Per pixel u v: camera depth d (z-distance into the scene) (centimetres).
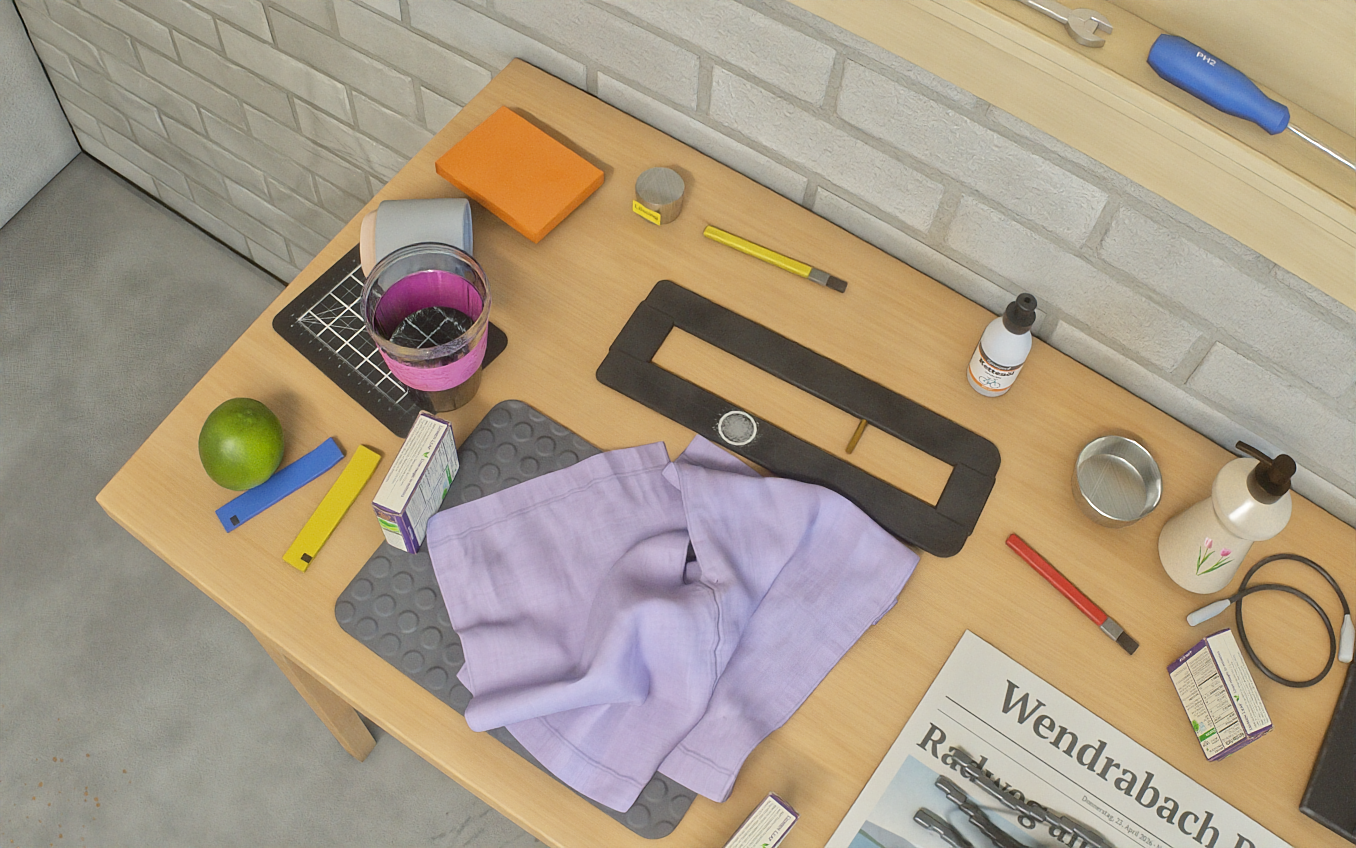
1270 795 90.4
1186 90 73.6
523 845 169.8
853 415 104.5
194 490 97.8
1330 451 98.5
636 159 116.9
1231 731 87.3
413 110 143.4
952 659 94.6
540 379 104.7
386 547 96.1
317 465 99.1
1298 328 91.1
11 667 175.9
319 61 146.9
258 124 170.3
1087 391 107.5
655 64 112.6
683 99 114.2
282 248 200.7
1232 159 71.2
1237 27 73.0
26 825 164.4
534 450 101.0
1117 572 99.2
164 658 178.9
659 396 103.8
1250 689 87.2
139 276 211.9
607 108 119.9
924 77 95.2
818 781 89.7
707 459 101.8
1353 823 87.8
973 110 95.3
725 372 106.2
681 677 88.4
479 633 90.7
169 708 175.2
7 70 197.3
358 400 102.5
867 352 108.0
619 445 102.2
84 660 177.6
